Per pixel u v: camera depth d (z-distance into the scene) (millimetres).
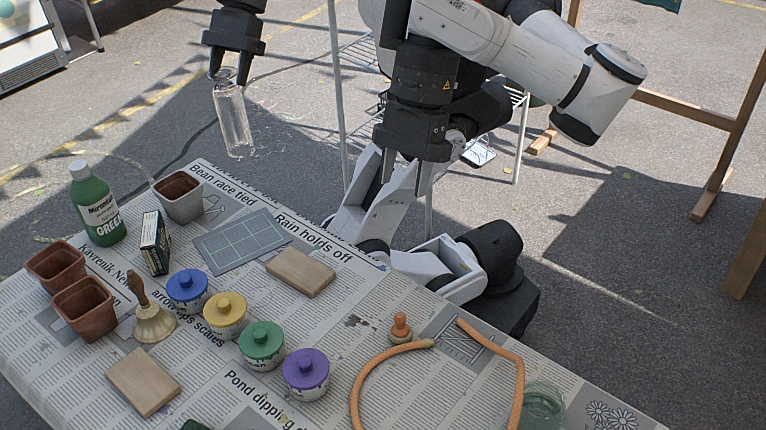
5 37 3061
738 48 3333
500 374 1141
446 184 2613
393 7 854
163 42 3572
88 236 1411
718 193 2498
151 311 1198
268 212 1468
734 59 3254
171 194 1464
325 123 2953
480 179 2629
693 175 2607
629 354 1994
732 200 2491
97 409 1115
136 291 1153
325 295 1287
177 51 3492
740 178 2584
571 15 2450
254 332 1135
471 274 1809
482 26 812
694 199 2502
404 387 1128
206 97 3146
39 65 3236
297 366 1103
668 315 2099
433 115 879
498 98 1516
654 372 1945
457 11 809
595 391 1111
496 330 1213
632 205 2488
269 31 3629
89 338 1204
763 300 2132
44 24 3179
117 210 1386
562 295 2173
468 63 1283
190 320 1251
